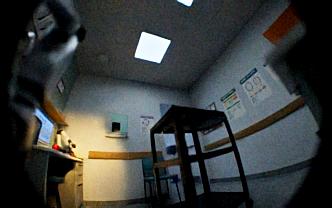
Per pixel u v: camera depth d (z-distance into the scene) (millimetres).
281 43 218
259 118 1499
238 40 1939
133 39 1878
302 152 784
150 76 2780
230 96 2103
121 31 1696
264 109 1435
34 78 196
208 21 1714
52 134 1254
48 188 713
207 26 1802
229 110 2091
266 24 1326
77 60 1949
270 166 1153
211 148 2351
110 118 1982
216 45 2189
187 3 1401
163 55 2255
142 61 2351
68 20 242
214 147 2278
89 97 2060
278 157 1082
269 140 1277
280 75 298
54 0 157
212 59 2532
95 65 2184
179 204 859
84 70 2218
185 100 3227
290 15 828
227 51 2222
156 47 2070
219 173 2014
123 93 2482
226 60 2248
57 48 263
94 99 2091
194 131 1520
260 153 1364
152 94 2831
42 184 388
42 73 216
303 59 178
